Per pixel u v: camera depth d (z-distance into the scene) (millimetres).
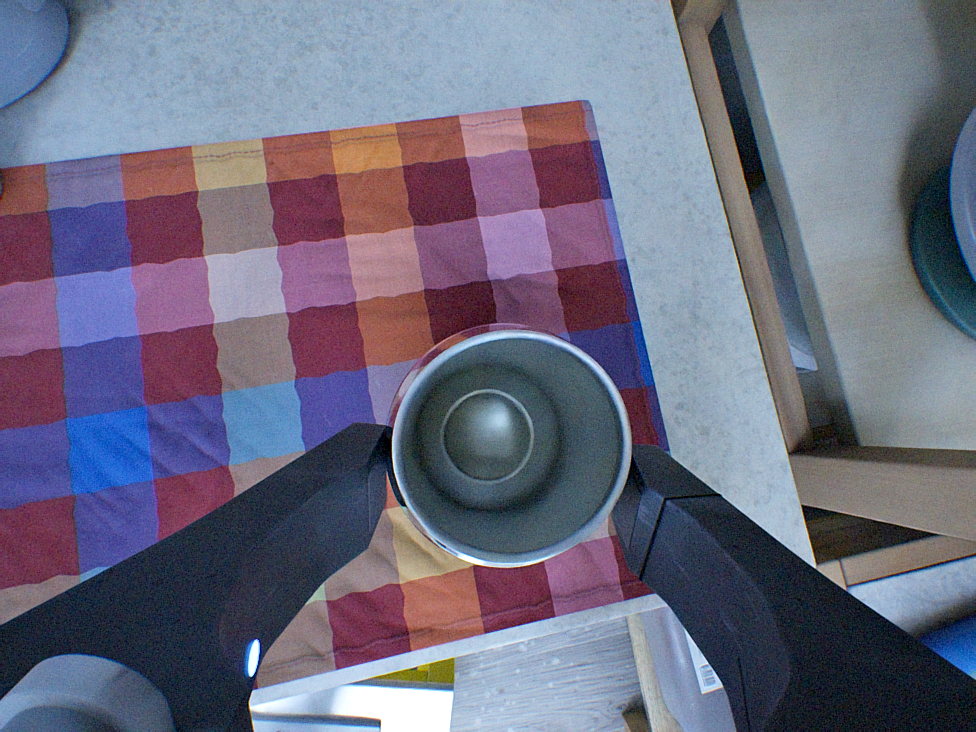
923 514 220
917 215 307
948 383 300
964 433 296
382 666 205
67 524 200
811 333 311
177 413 210
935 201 305
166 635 65
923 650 72
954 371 301
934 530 216
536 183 240
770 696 73
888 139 320
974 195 250
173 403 211
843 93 322
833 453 278
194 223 222
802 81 321
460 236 232
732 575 88
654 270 240
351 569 208
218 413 212
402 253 229
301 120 234
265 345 218
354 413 217
